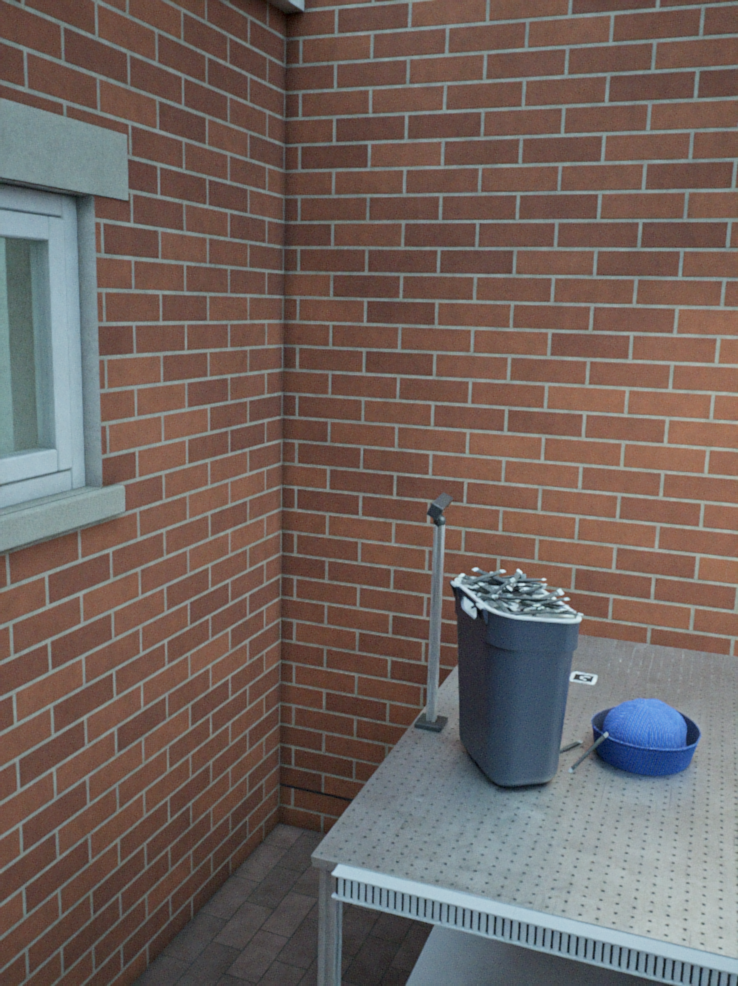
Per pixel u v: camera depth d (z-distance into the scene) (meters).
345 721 3.123
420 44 2.663
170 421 2.414
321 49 2.768
